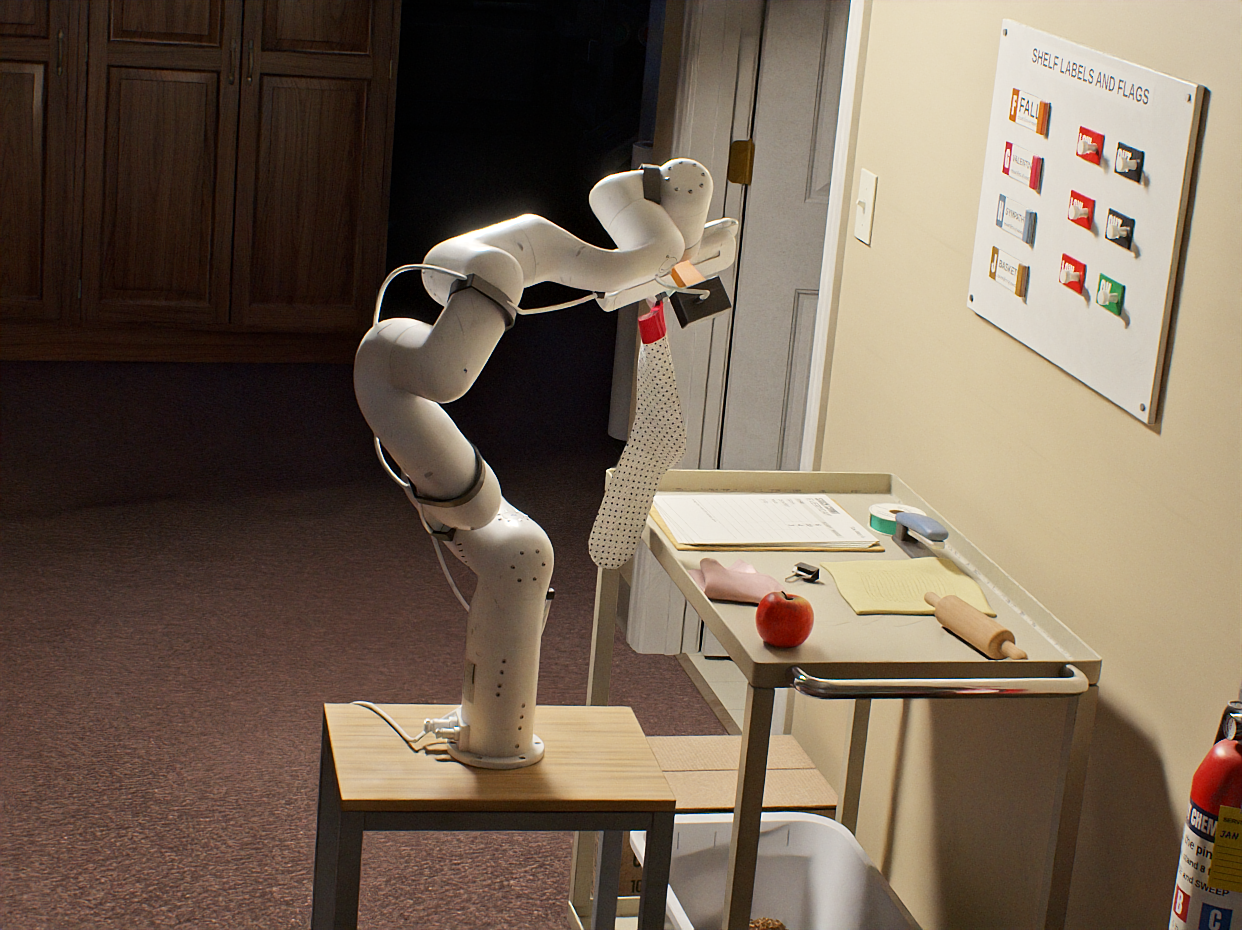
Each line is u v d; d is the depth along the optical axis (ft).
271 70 23.701
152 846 14.287
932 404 12.635
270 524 20.010
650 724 16.704
